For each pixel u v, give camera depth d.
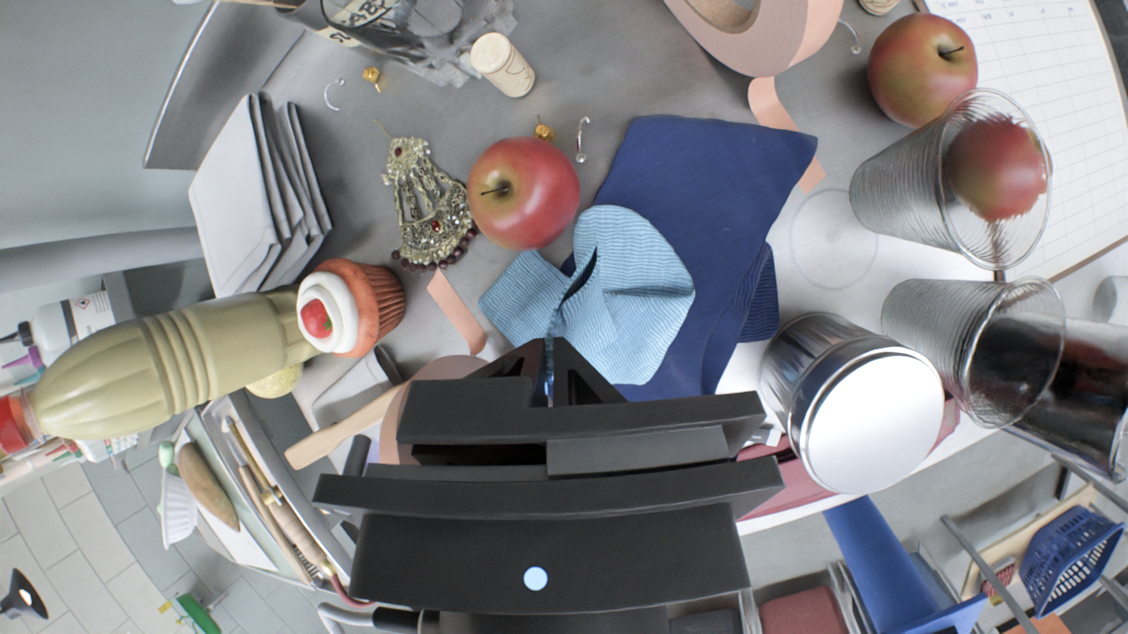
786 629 1.043
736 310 0.184
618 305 0.200
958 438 0.177
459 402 0.075
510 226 0.157
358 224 0.240
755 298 0.189
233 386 0.170
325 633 1.375
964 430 0.174
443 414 0.073
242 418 0.307
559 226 0.170
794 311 0.189
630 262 0.194
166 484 0.387
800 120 0.158
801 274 0.182
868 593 0.361
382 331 0.222
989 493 0.940
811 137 0.150
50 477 0.465
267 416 0.504
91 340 0.084
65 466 0.546
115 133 0.142
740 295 0.181
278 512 0.329
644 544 0.057
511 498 0.060
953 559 1.061
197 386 0.141
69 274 0.149
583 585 0.052
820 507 0.218
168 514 0.363
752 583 1.338
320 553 0.350
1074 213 0.106
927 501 1.033
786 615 1.103
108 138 0.139
